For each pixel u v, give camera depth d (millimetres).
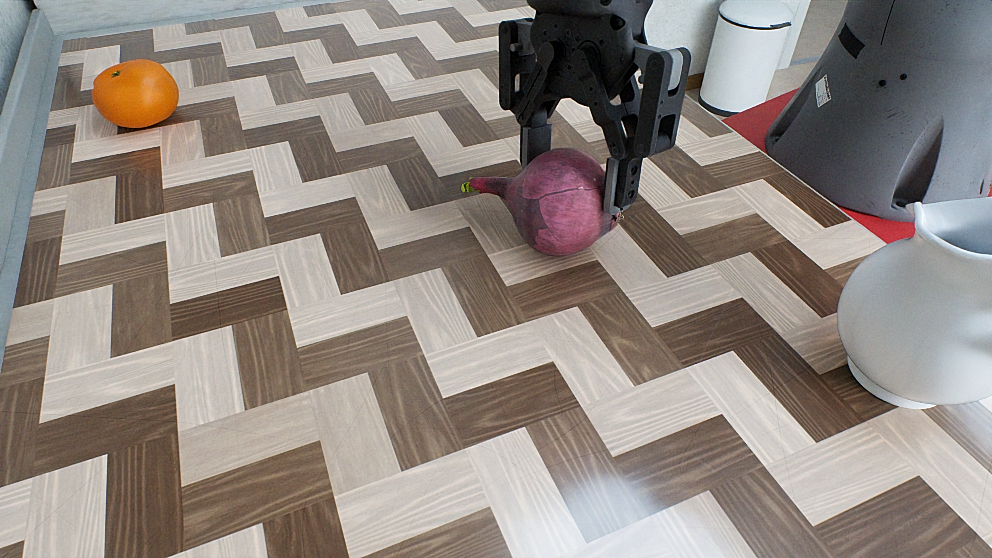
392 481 321
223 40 716
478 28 743
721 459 331
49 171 524
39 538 299
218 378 368
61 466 327
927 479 323
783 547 297
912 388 323
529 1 365
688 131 573
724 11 2212
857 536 301
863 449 335
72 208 487
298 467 327
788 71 2678
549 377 369
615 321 402
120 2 762
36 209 486
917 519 307
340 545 297
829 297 418
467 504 312
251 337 391
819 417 350
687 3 2295
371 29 740
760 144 774
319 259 445
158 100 556
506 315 406
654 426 345
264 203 492
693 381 368
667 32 2343
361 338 391
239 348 385
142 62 561
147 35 726
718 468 327
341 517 307
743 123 811
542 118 441
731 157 542
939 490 318
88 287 423
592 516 308
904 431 343
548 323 401
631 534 301
